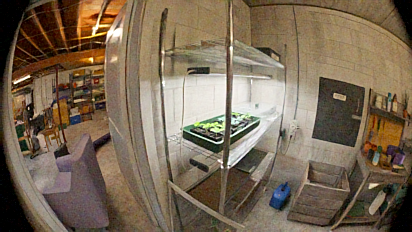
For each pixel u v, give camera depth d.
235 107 1.502
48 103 3.065
